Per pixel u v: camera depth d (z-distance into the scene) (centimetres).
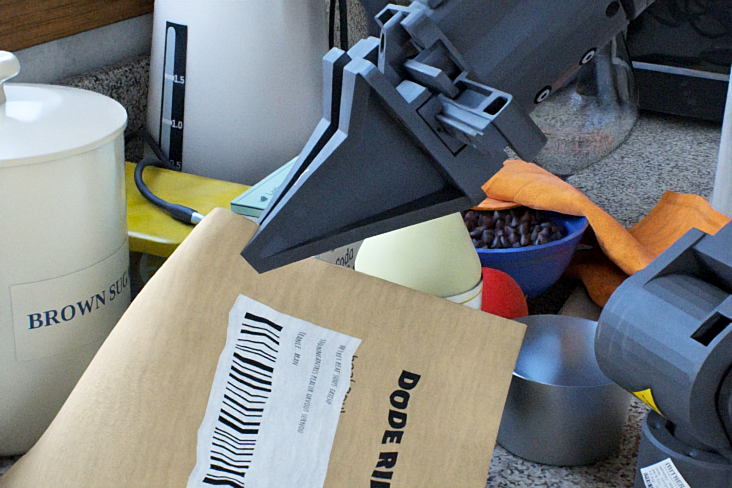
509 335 48.7
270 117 90.2
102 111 64.7
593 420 64.2
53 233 60.9
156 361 43.5
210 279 43.4
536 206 83.2
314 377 45.0
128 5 100.8
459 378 47.8
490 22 40.8
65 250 61.7
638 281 53.8
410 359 46.7
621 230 79.3
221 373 43.6
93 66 100.7
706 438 51.1
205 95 89.5
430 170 42.9
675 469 54.4
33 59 94.2
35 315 62.0
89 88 97.9
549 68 41.7
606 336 53.8
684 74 121.1
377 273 57.1
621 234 79.1
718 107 120.7
